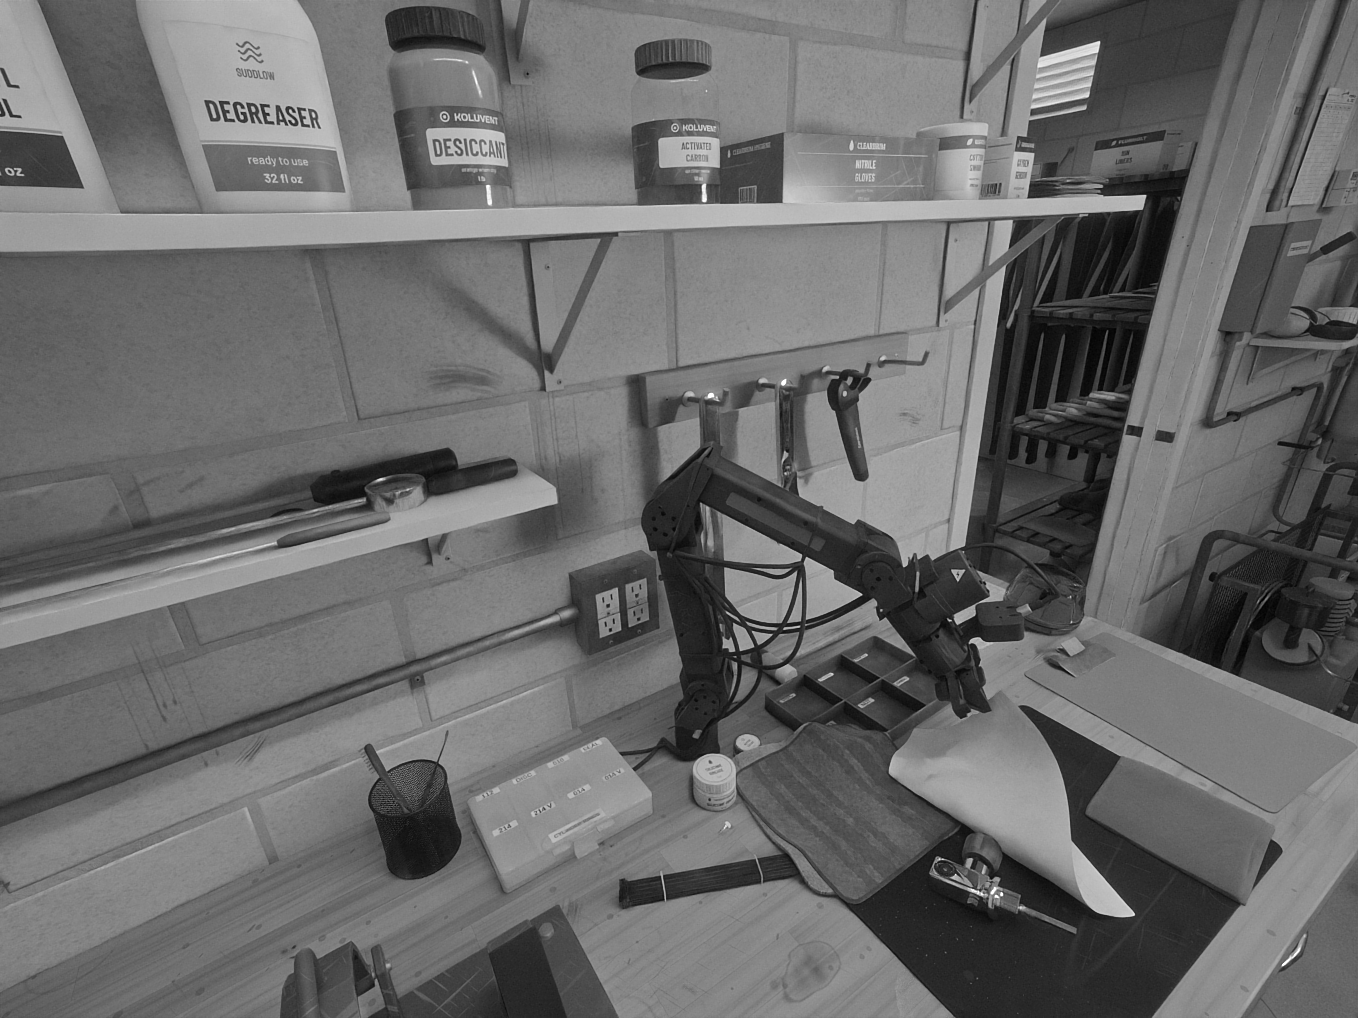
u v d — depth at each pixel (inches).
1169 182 72.73
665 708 40.14
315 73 17.72
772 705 38.76
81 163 15.85
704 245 33.71
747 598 43.92
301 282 24.67
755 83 32.44
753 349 37.55
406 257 26.36
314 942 27.48
